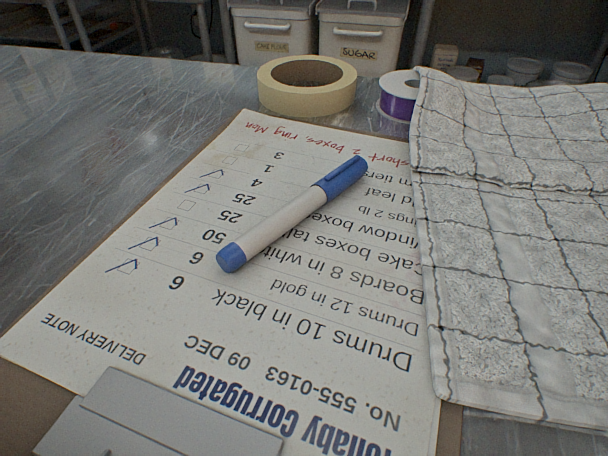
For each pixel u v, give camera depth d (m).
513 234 0.244
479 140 0.326
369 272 0.222
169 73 0.458
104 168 0.311
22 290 0.220
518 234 0.244
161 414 0.161
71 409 0.164
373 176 0.291
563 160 0.299
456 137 0.322
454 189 0.272
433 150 0.294
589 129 0.334
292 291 0.212
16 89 0.430
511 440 0.159
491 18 1.927
